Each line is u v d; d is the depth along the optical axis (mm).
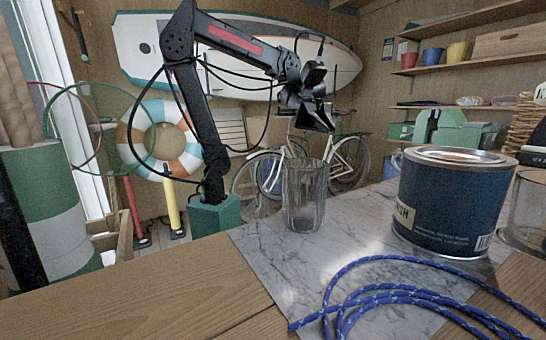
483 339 170
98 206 1429
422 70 2041
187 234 1904
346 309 199
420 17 2261
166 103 1801
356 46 2936
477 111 2006
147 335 182
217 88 1820
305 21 2464
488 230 244
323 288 222
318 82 493
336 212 374
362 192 452
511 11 1590
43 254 362
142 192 2066
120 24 1553
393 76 2599
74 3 1534
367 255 268
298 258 266
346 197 431
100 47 1660
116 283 237
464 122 659
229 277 241
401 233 295
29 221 339
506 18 1729
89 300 217
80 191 1375
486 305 201
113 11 1646
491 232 249
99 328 189
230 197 599
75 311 205
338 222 343
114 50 1705
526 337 169
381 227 326
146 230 1899
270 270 248
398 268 246
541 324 181
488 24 1849
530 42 1427
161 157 2072
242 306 206
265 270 248
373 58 2773
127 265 263
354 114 3166
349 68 2476
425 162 251
